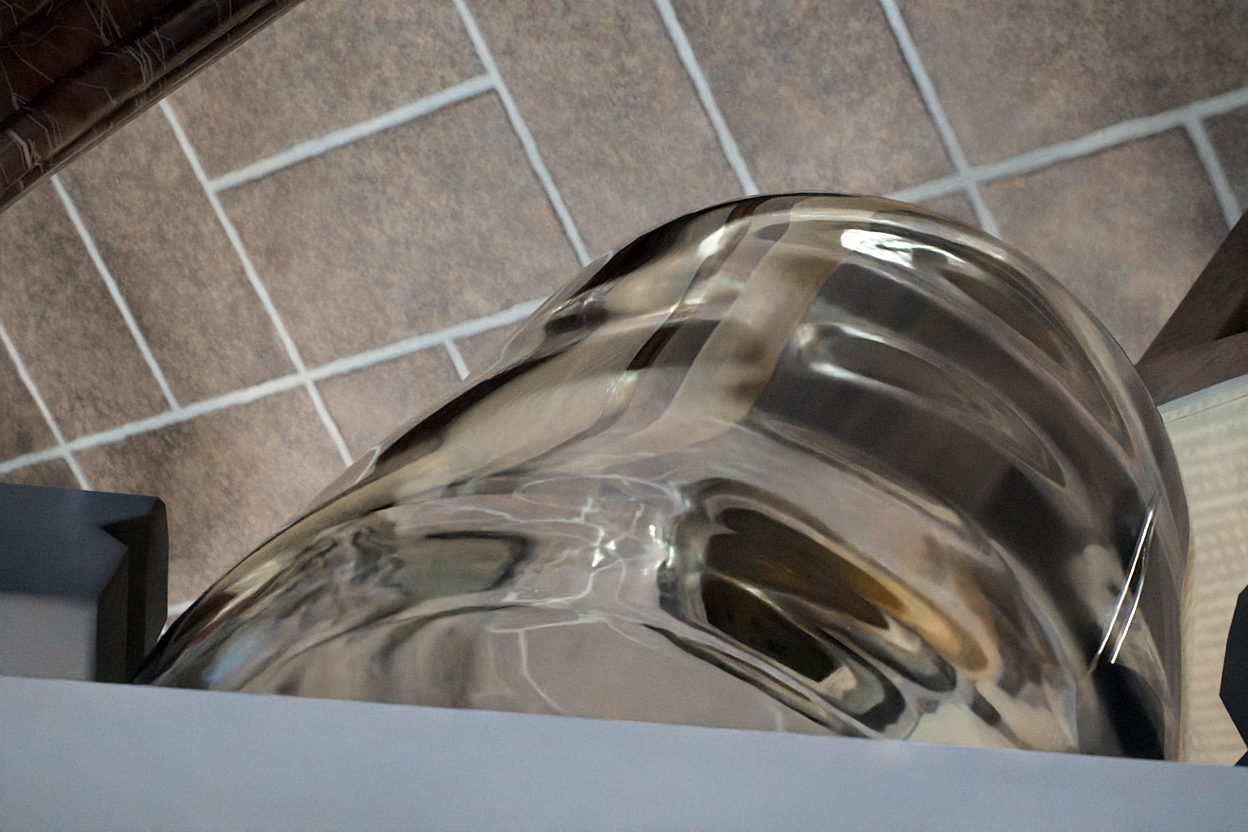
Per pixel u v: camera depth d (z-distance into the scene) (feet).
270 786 0.211
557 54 5.268
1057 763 0.233
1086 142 4.696
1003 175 4.820
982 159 4.830
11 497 0.382
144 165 6.075
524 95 5.361
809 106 4.989
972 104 4.791
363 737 0.221
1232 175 4.566
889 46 4.834
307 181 5.808
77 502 0.382
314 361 6.046
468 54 5.396
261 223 5.945
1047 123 4.723
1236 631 0.399
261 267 6.007
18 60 2.038
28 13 2.028
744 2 4.968
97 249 6.293
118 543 0.367
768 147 5.083
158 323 6.287
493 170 5.495
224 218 6.004
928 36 4.780
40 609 0.345
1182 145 4.594
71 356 6.520
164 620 0.403
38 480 6.813
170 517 6.581
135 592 0.381
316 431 6.145
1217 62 4.490
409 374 5.894
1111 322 4.829
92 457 6.648
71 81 2.046
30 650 0.346
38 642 0.346
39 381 6.633
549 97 5.327
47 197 6.311
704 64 5.081
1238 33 4.446
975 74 4.760
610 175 5.328
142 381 6.412
